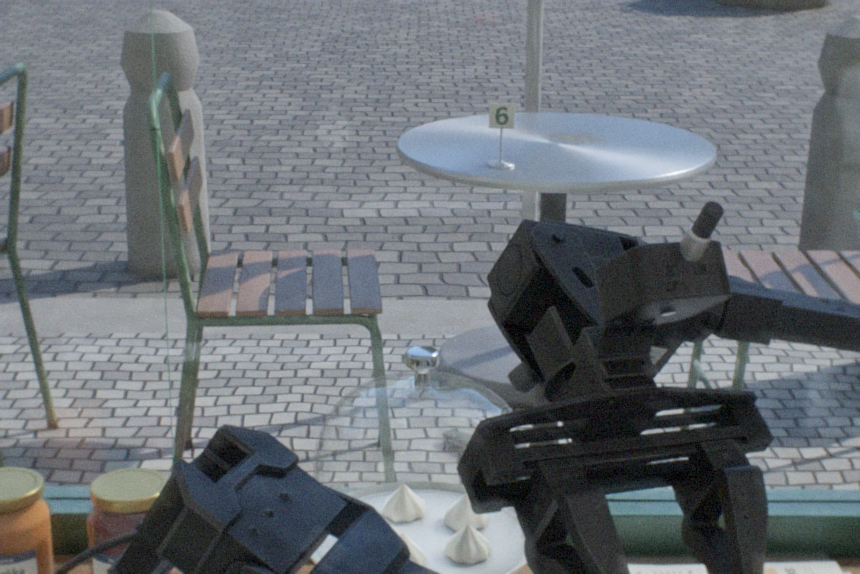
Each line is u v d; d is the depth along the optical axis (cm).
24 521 151.6
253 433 84.3
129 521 150.9
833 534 168.4
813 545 168.8
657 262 63.4
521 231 75.9
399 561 80.5
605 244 77.5
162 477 155.1
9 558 151.0
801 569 164.6
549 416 67.6
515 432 68.0
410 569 80.6
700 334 79.7
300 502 82.3
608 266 65.5
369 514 83.7
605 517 64.7
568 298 75.9
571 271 73.9
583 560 64.3
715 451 69.6
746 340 80.4
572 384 71.0
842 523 167.9
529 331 77.7
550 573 66.5
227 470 83.5
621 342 68.6
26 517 151.9
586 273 74.2
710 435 70.4
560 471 66.2
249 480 81.4
